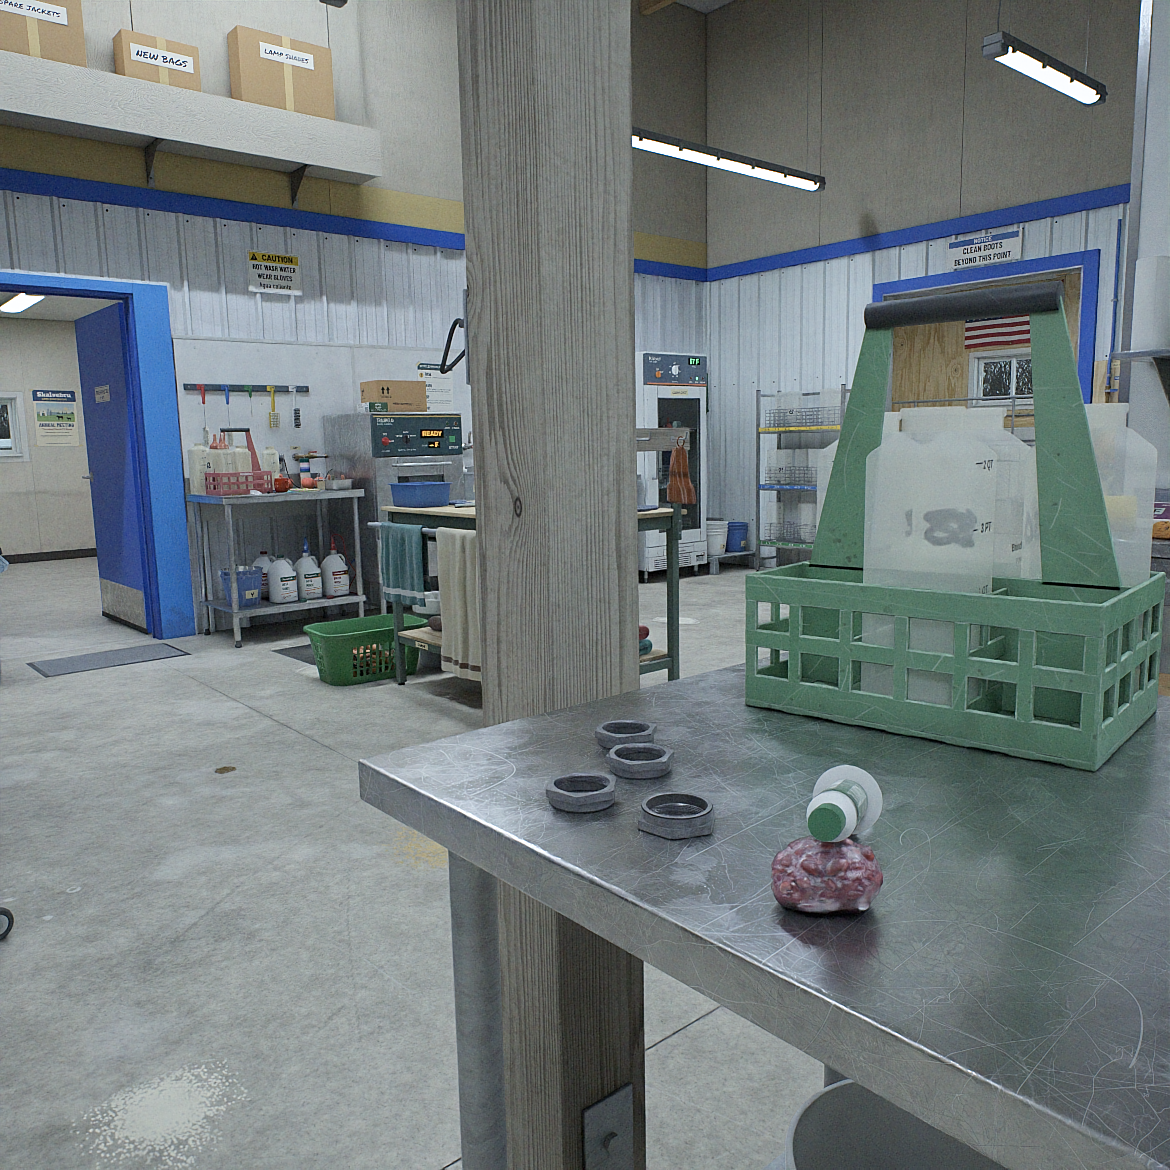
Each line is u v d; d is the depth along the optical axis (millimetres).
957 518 908
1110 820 664
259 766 3553
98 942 2303
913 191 7182
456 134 6986
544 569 1055
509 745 859
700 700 992
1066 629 758
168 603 5976
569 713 956
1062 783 736
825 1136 961
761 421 8535
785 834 653
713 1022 1933
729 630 5869
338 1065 1825
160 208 5720
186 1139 1638
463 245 7090
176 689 4728
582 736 880
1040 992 462
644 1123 1246
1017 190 6602
